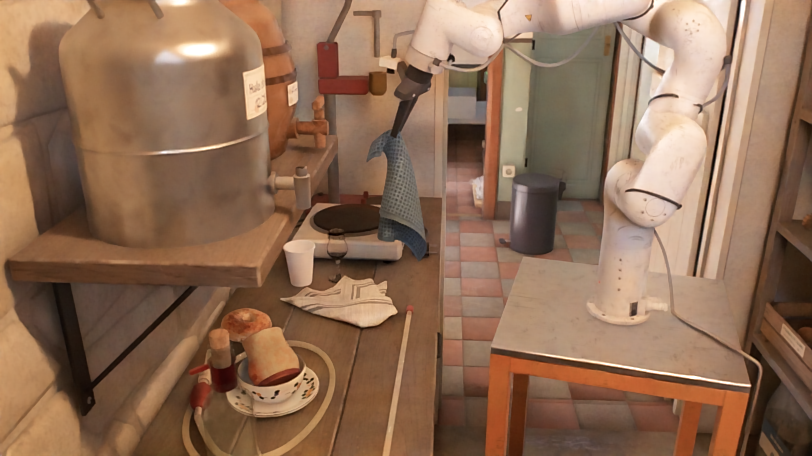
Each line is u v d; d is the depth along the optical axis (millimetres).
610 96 4328
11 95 724
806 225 1898
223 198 740
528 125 4407
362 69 1960
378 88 1804
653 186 1179
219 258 709
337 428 1069
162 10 683
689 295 1460
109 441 956
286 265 1608
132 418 1043
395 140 1361
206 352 1261
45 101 787
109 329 966
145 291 1082
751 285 2145
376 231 1628
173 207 718
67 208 839
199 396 1078
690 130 1149
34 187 768
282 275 1559
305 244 1527
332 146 1125
